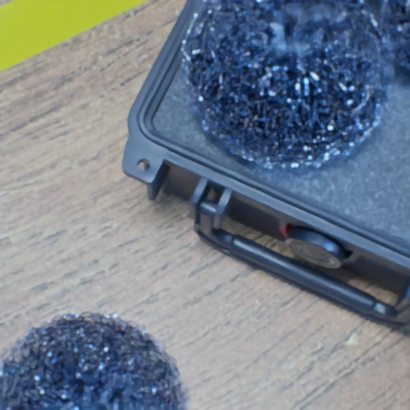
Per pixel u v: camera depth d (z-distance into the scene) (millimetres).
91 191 496
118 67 517
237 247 467
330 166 428
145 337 445
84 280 482
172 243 489
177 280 483
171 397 450
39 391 428
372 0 454
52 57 518
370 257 422
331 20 411
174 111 434
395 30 401
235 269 486
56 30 522
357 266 467
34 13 525
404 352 475
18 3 527
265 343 475
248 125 401
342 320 479
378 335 478
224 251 480
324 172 427
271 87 413
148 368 438
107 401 425
